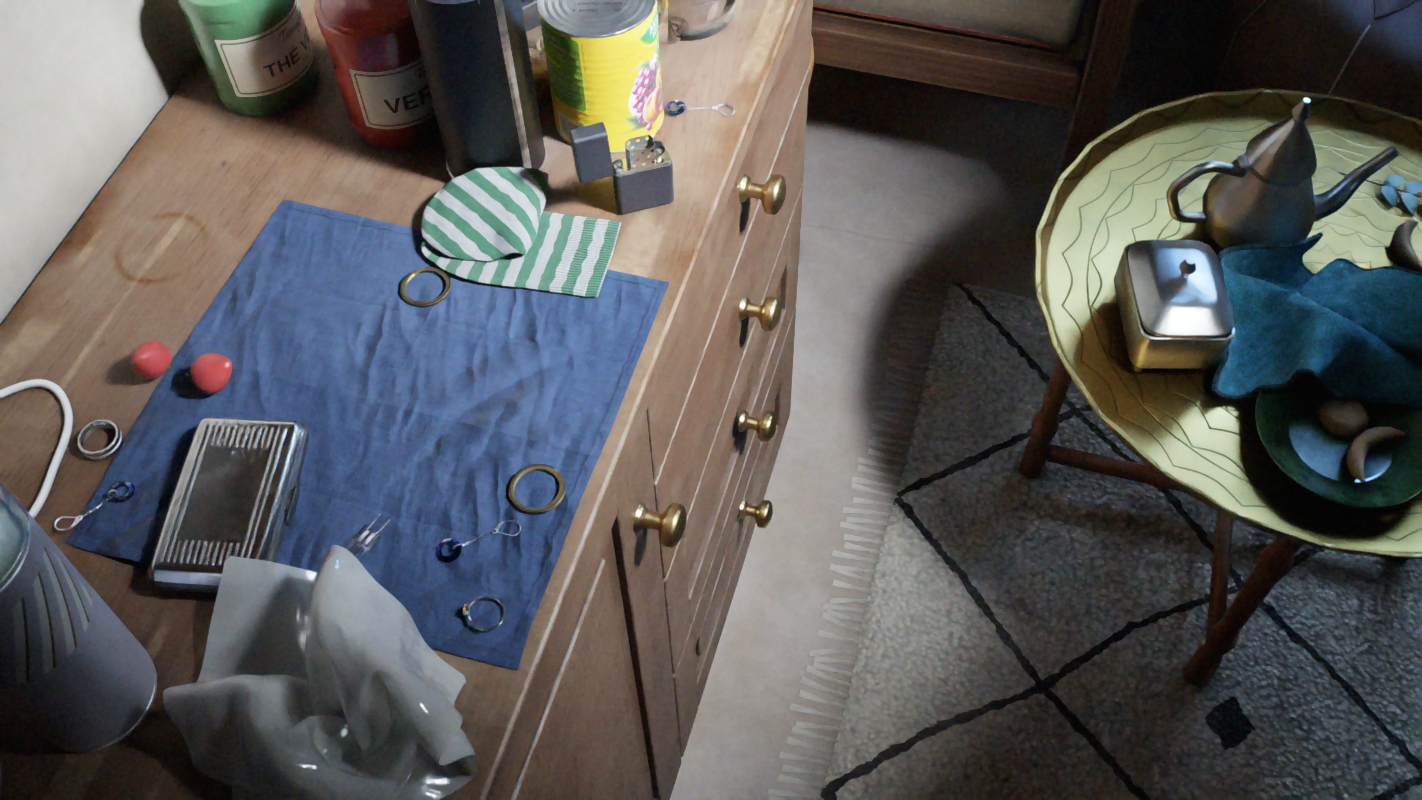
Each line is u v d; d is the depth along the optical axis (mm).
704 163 892
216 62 892
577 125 885
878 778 1469
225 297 832
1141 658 1545
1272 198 1283
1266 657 1542
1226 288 1254
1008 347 1812
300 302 828
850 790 1463
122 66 894
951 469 1702
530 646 692
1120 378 1281
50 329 823
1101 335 1311
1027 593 1599
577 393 783
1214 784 1456
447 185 858
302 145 912
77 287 842
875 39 1725
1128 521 1649
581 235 853
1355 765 1463
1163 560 1617
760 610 1603
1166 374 1282
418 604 706
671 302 823
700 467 1102
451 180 859
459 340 808
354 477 750
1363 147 1456
